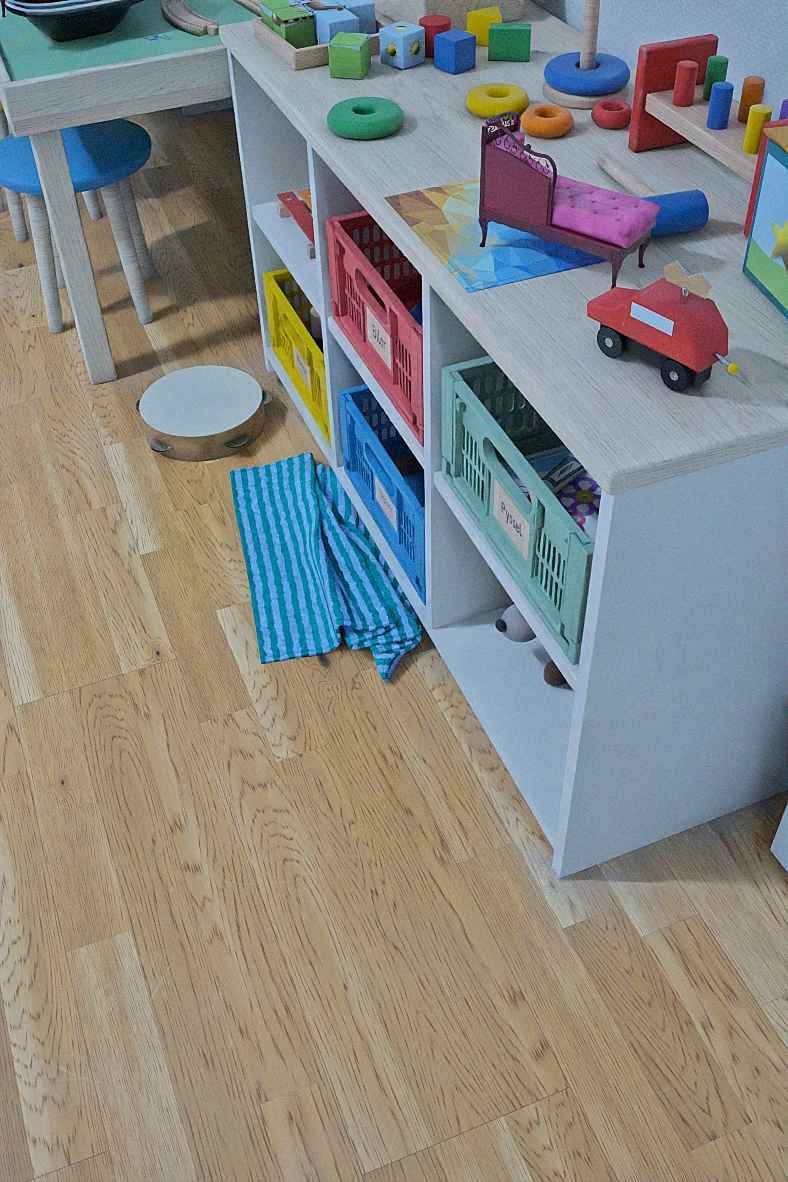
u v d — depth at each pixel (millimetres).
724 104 1071
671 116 1128
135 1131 1040
